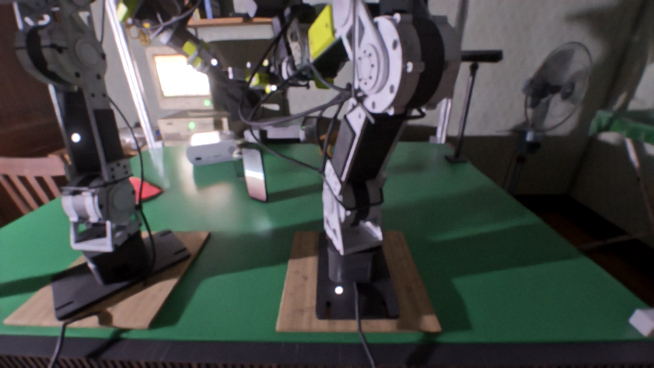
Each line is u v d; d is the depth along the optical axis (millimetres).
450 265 508
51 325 405
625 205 1652
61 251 571
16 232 639
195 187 841
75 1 362
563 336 374
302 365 358
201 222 662
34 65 360
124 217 461
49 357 369
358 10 250
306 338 384
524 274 481
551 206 2137
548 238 571
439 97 254
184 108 1483
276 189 815
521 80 1748
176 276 487
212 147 994
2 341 388
